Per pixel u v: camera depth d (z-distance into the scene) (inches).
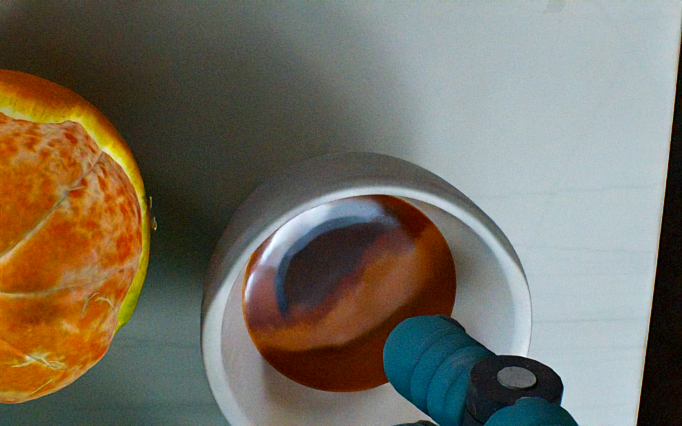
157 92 15.11
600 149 16.06
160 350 16.02
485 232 13.70
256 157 15.49
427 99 15.57
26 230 12.58
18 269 12.55
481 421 10.30
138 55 14.95
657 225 16.48
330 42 15.22
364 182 13.40
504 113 15.76
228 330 14.20
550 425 9.91
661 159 16.22
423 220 14.73
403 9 15.22
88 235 12.86
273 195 13.71
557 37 15.57
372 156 14.16
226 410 13.92
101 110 15.07
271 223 13.39
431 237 14.81
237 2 14.94
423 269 14.95
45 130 12.99
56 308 12.81
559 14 15.50
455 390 10.53
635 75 15.85
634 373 17.02
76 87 14.96
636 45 15.74
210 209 15.59
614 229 16.39
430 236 14.81
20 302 12.63
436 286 15.02
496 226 13.74
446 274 14.97
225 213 15.63
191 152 15.36
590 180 16.16
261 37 15.09
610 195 16.25
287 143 15.49
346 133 15.56
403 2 15.20
